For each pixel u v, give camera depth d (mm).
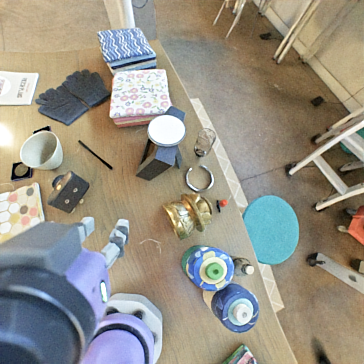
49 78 500
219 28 2132
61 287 66
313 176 1387
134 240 364
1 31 1596
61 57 542
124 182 405
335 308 1021
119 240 150
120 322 223
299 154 1449
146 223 380
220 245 380
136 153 434
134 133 453
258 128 1482
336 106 1820
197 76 1638
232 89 1627
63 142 423
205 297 300
